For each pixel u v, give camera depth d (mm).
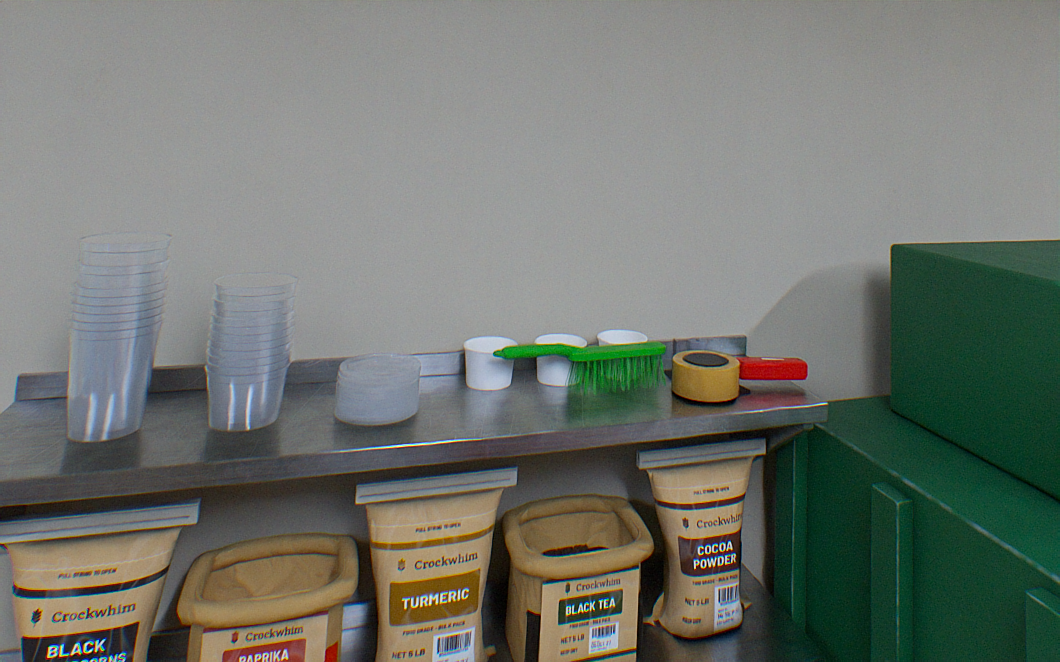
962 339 1244
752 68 1545
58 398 1069
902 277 1391
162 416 1026
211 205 1178
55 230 1102
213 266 1169
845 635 1201
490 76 1356
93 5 1153
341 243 1238
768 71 1557
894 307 1403
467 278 1301
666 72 1477
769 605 1270
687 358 1231
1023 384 1127
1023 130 1783
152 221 1147
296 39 1250
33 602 913
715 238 1472
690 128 1481
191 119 1182
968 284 1243
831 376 1527
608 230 1399
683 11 1505
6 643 1023
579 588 1091
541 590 1083
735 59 1533
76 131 1126
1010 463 1135
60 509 1065
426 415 1080
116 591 937
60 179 1112
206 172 1181
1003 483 1110
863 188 1606
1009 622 923
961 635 988
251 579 1076
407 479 1099
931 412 1293
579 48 1421
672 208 1448
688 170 1469
